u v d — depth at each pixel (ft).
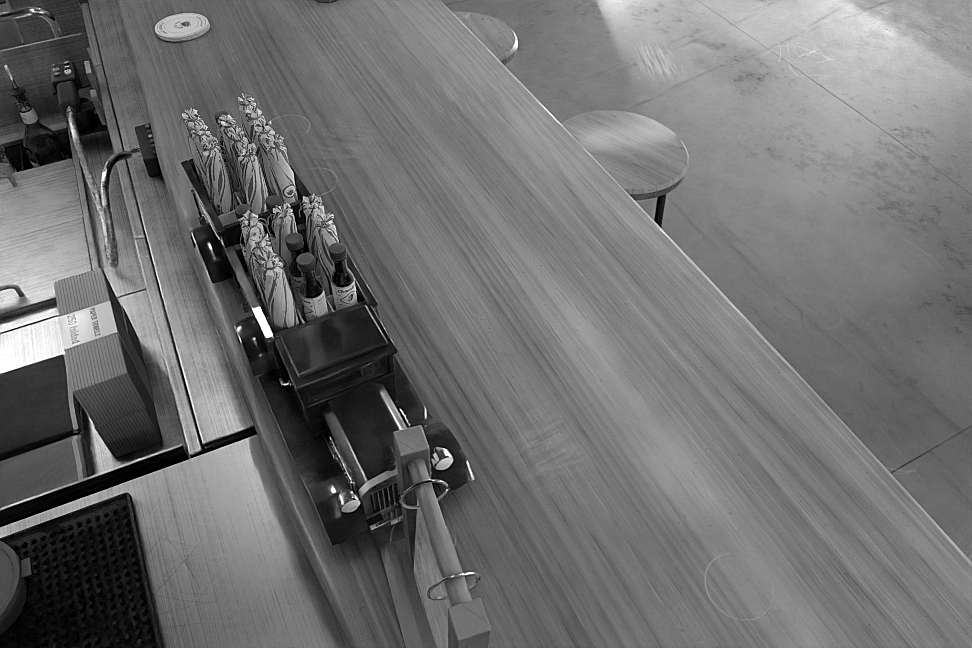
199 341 3.559
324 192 3.454
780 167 9.630
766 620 2.176
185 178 3.495
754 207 9.040
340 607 2.176
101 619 2.595
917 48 12.159
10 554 2.558
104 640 2.546
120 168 4.530
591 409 2.678
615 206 3.459
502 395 2.706
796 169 9.616
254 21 4.581
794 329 7.696
